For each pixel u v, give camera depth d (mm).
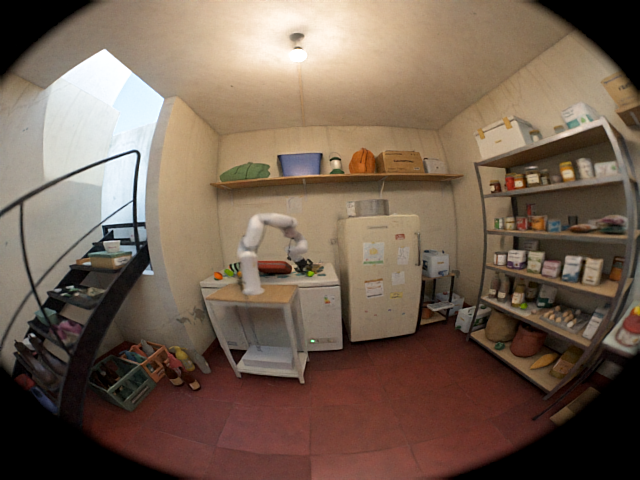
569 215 740
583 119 338
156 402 542
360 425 521
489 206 1559
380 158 1899
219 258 2004
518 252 961
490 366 788
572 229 553
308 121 1977
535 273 803
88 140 1020
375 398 767
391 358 1224
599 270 374
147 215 1144
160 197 1166
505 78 817
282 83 1234
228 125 1883
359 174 1787
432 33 561
